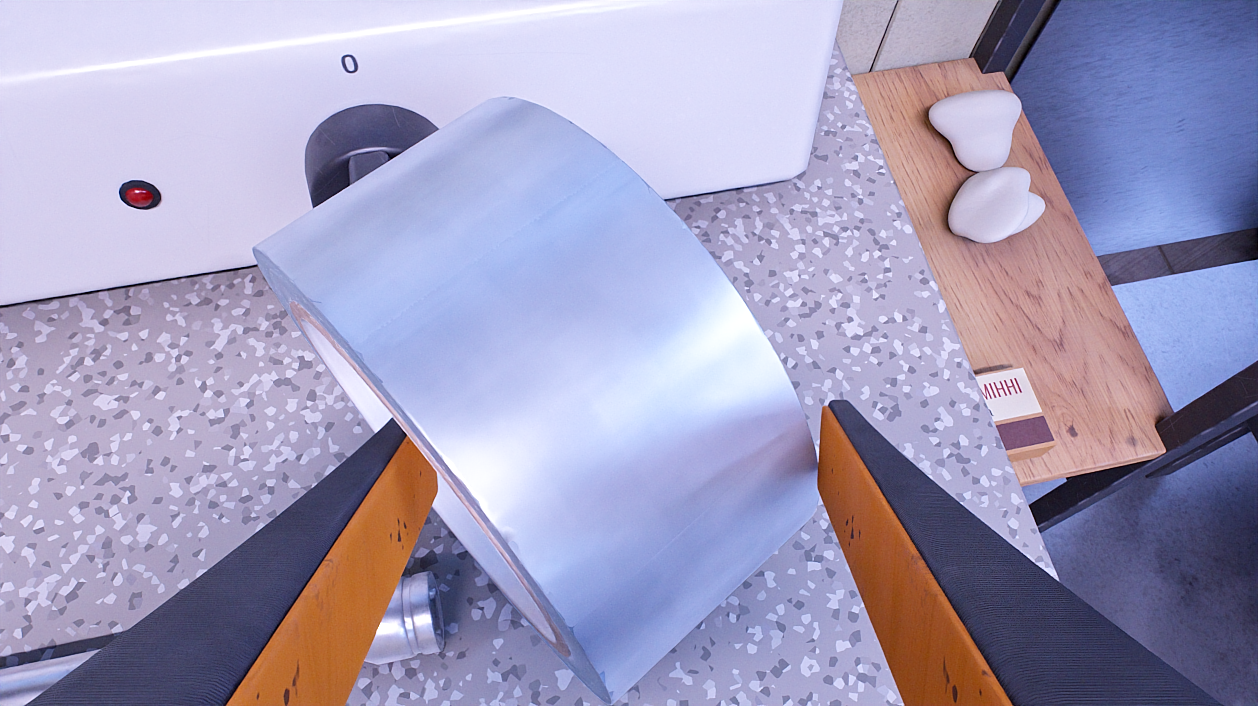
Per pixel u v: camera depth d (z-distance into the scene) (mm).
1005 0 778
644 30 204
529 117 150
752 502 145
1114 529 1140
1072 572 1115
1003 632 84
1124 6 783
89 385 233
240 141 204
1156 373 1237
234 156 207
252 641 85
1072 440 682
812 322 250
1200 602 1105
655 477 133
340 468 123
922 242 752
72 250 219
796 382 242
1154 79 895
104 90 187
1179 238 1263
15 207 205
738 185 252
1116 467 743
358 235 138
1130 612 1097
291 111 201
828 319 250
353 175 191
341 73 196
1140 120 958
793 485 151
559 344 128
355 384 197
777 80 225
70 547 216
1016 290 736
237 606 90
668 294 134
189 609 89
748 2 205
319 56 192
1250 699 1059
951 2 779
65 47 185
